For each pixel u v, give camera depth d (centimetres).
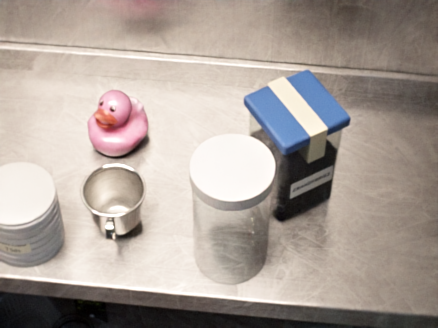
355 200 119.7
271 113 108.2
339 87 129.4
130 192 117.5
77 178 121.7
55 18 126.9
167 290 111.7
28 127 126.9
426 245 115.6
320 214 118.4
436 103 129.7
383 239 116.1
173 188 120.8
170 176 121.9
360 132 126.5
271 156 103.1
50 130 126.6
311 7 120.9
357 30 123.0
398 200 119.7
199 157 103.0
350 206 119.1
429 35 122.3
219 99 130.0
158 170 122.5
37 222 108.0
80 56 130.1
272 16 122.8
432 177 121.9
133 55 129.4
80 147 124.8
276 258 114.4
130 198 118.0
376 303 110.6
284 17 122.7
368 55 126.1
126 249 115.1
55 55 130.4
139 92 130.7
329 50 126.2
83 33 128.5
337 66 128.2
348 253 114.9
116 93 119.7
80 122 127.4
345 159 123.7
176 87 131.3
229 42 127.0
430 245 115.6
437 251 115.0
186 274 113.0
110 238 109.8
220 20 124.2
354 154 124.2
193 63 128.9
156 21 125.5
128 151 122.6
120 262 114.0
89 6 124.7
